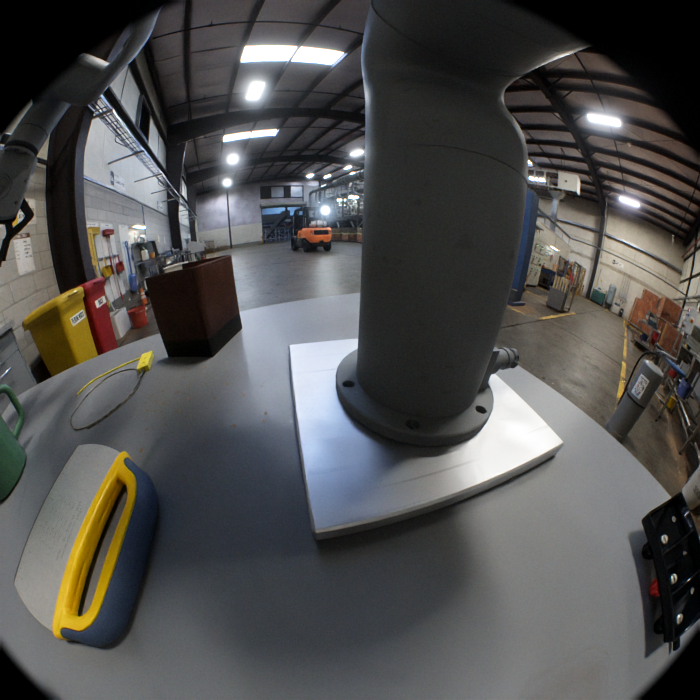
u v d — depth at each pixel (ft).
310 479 0.394
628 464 0.381
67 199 2.612
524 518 0.346
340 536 0.353
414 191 0.253
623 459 0.400
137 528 0.263
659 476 2.060
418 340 0.383
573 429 0.528
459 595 0.257
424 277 0.322
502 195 0.219
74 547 0.190
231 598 0.251
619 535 0.238
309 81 12.306
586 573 0.212
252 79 9.620
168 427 0.532
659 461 2.354
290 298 9.885
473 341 0.369
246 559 0.308
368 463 0.423
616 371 6.056
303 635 0.219
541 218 37.400
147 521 0.289
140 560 0.236
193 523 0.344
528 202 7.953
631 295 24.185
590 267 31.627
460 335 0.359
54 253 3.321
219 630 0.204
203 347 0.803
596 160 10.405
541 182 29.445
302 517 0.379
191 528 0.336
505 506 0.375
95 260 5.867
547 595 0.212
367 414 0.479
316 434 0.478
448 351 0.380
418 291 0.339
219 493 0.403
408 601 0.261
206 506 0.377
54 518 0.226
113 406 0.583
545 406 0.618
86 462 0.371
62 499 0.271
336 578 0.295
